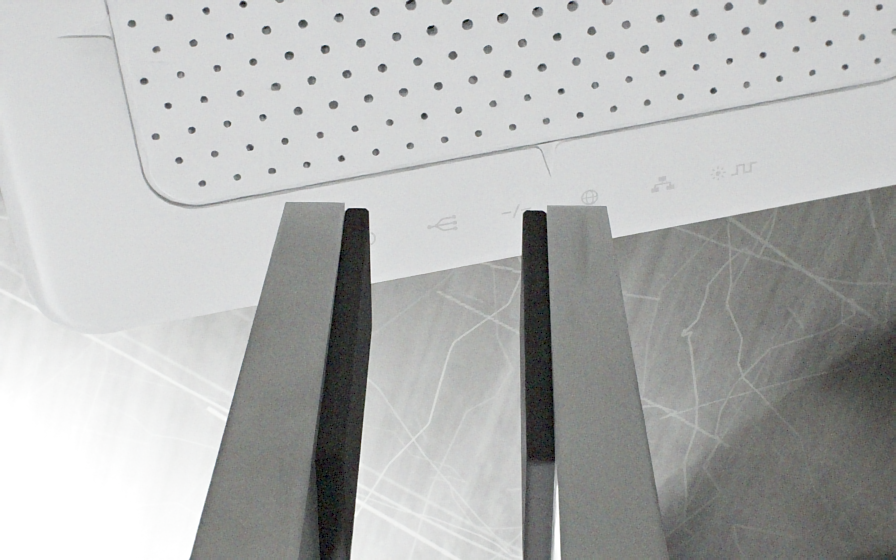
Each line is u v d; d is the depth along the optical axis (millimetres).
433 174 234
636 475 129
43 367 271
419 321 279
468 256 241
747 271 285
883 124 243
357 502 295
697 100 236
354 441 144
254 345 142
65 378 272
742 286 287
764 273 286
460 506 299
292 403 136
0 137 221
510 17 225
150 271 234
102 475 283
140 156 226
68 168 224
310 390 137
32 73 217
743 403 299
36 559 289
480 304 279
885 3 233
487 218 239
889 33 236
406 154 232
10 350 268
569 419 134
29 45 215
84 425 277
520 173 236
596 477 129
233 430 133
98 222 229
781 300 289
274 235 234
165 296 236
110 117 222
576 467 130
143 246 232
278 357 140
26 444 277
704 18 230
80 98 220
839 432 306
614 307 146
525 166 236
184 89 222
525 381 140
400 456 292
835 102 240
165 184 228
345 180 232
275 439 132
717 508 310
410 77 226
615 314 145
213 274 236
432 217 237
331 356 142
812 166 244
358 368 148
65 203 227
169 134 224
